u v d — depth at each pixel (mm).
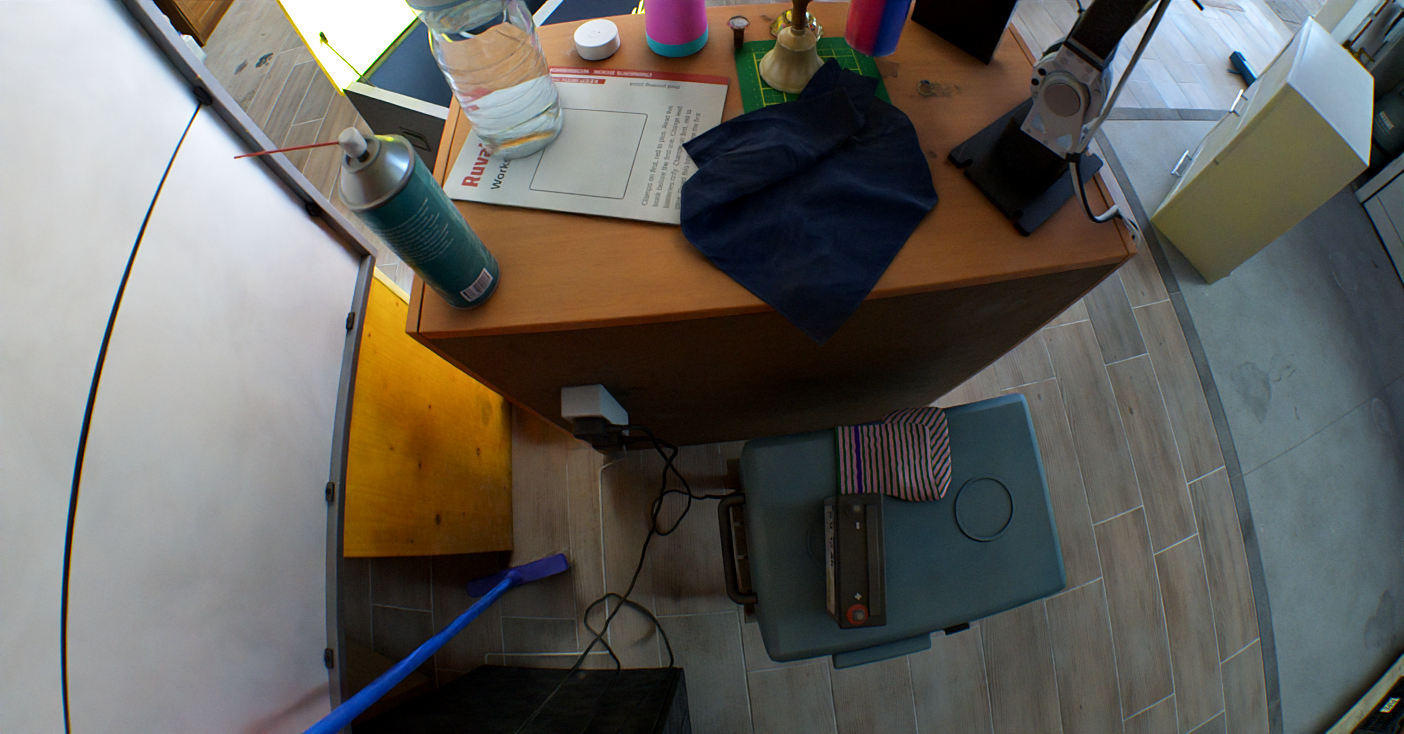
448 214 399
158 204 353
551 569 1066
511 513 1197
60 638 145
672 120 596
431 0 373
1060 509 1184
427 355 935
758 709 971
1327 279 1494
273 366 510
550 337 511
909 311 561
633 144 579
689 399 799
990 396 1355
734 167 540
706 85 623
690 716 962
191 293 391
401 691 829
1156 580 1047
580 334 511
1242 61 2080
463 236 426
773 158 544
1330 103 952
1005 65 659
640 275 506
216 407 403
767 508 622
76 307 250
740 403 864
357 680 791
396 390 803
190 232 397
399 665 519
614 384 683
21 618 120
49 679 118
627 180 555
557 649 1036
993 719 917
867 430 669
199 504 345
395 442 768
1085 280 565
